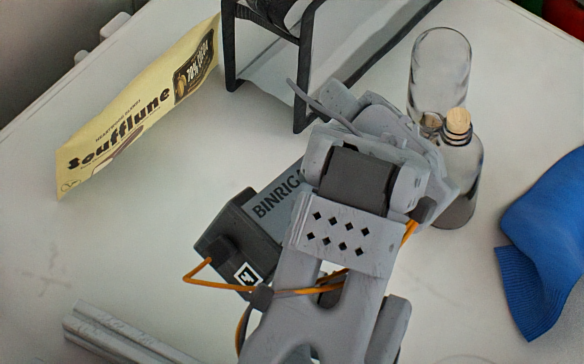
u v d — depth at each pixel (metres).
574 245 1.093
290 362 0.862
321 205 0.804
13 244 1.100
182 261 1.093
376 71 1.200
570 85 1.194
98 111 1.173
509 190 1.133
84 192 1.128
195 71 1.159
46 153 1.148
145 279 1.084
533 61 1.208
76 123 1.166
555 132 1.166
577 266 1.062
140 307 1.070
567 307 1.074
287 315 0.807
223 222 0.874
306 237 0.803
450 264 1.094
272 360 0.805
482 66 1.204
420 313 1.070
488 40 1.220
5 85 1.302
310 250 0.801
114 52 1.208
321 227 0.802
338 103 0.930
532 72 1.201
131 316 1.066
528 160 1.150
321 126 0.849
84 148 1.089
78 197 1.125
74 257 1.094
